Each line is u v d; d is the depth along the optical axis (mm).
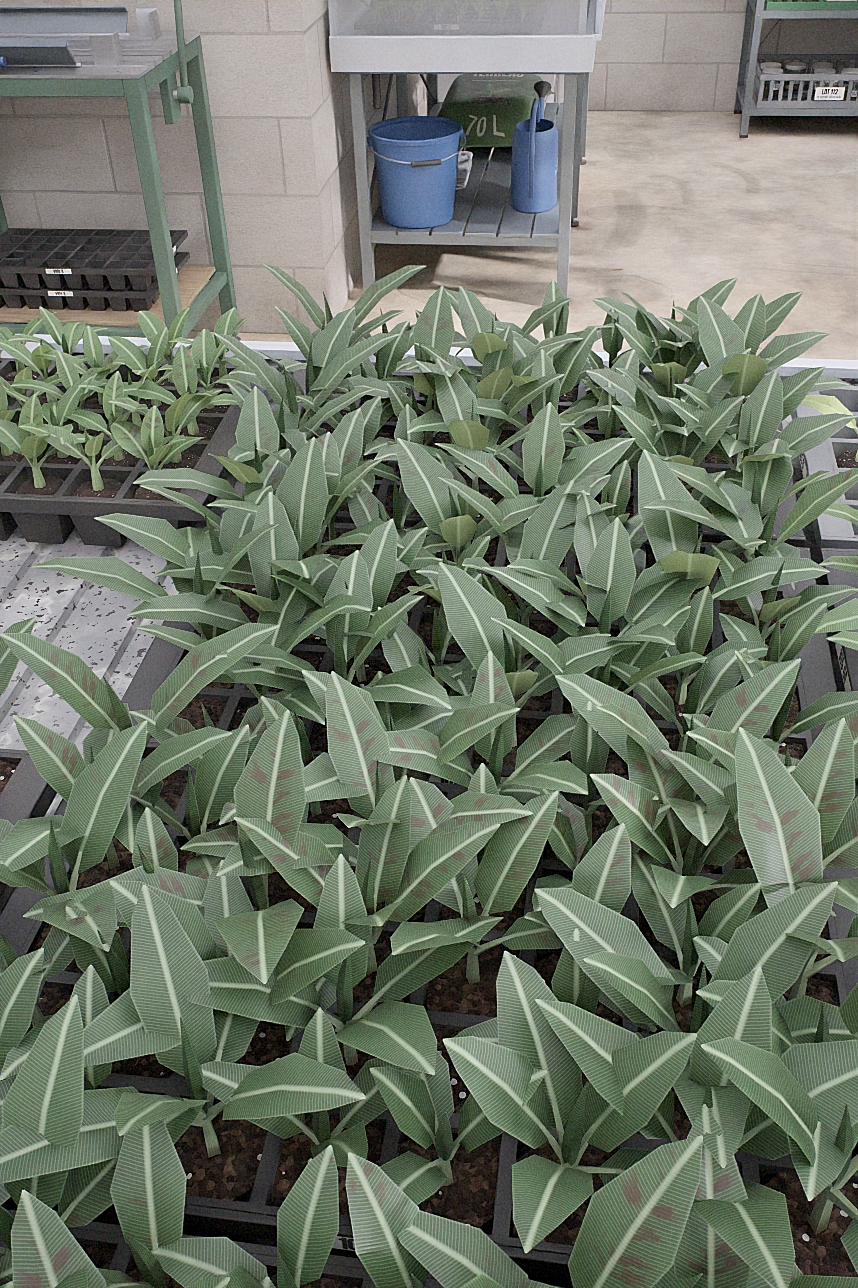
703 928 643
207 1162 598
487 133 4228
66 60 2765
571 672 786
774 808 641
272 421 1039
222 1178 591
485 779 703
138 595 837
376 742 715
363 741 714
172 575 895
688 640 834
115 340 1274
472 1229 511
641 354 1167
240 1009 579
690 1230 489
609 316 1242
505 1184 581
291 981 584
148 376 1253
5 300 3213
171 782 817
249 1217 572
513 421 1083
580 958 594
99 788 692
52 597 1097
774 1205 481
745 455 1025
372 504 977
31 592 1104
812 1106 528
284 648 824
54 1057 536
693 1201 492
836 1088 536
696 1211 483
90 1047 562
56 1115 526
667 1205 482
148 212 2900
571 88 3339
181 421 1171
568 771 679
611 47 5455
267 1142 602
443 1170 577
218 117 3267
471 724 722
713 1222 475
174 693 765
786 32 5319
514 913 718
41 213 3509
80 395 1178
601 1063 541
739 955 590
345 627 836
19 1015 594
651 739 706
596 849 659
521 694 879
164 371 1356
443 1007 668
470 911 640
